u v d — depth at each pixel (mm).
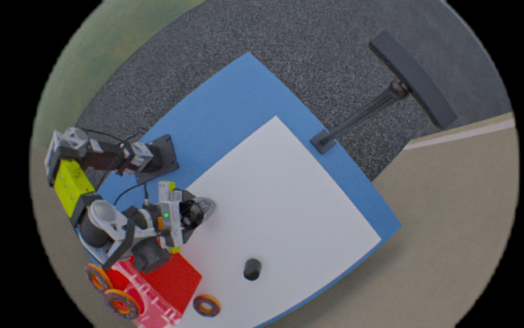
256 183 574
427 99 148
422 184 824
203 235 567
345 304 565
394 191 1011
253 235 568
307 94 1435
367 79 1444
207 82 587
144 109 1427
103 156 323
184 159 577
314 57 1448
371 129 1427
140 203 571
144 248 249
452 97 1449
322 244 568
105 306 812
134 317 278
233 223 569
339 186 576
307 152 578
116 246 211
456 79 1460
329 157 579
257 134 579
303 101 1432
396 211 839
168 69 1441
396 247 636
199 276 542
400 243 636
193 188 572
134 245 247
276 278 563
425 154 1022
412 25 1483
